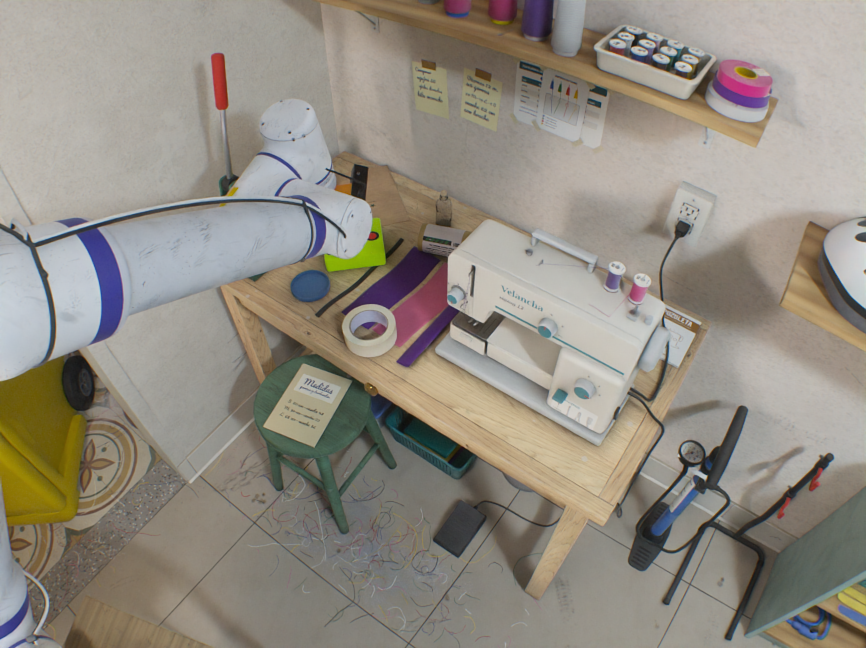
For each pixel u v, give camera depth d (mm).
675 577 1647
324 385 1554
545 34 985
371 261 1390
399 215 1514
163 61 1121
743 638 1527
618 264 943
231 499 1834
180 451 1766
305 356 1615
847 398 1194
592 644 1550
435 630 1588
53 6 869
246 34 1261
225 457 1927
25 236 459
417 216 1514
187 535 1755
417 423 1900
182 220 651
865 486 1276
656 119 1084
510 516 1800
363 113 1576
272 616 1607
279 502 1832
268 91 1405
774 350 1253
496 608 1625
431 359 1237
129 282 546
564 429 1132
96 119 1060
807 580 1319
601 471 1075
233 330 1732
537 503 1825
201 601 1627
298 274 1374
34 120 949
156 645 917
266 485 1867
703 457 1359
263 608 1621
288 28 1352
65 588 1623
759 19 837
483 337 1161
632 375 1006
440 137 1468
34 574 1642
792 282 907
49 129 984
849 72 795
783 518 1589
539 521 1788
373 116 1561
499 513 1807
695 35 926
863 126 834
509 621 1600
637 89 896
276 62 1378
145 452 1933
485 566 1703
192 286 657
